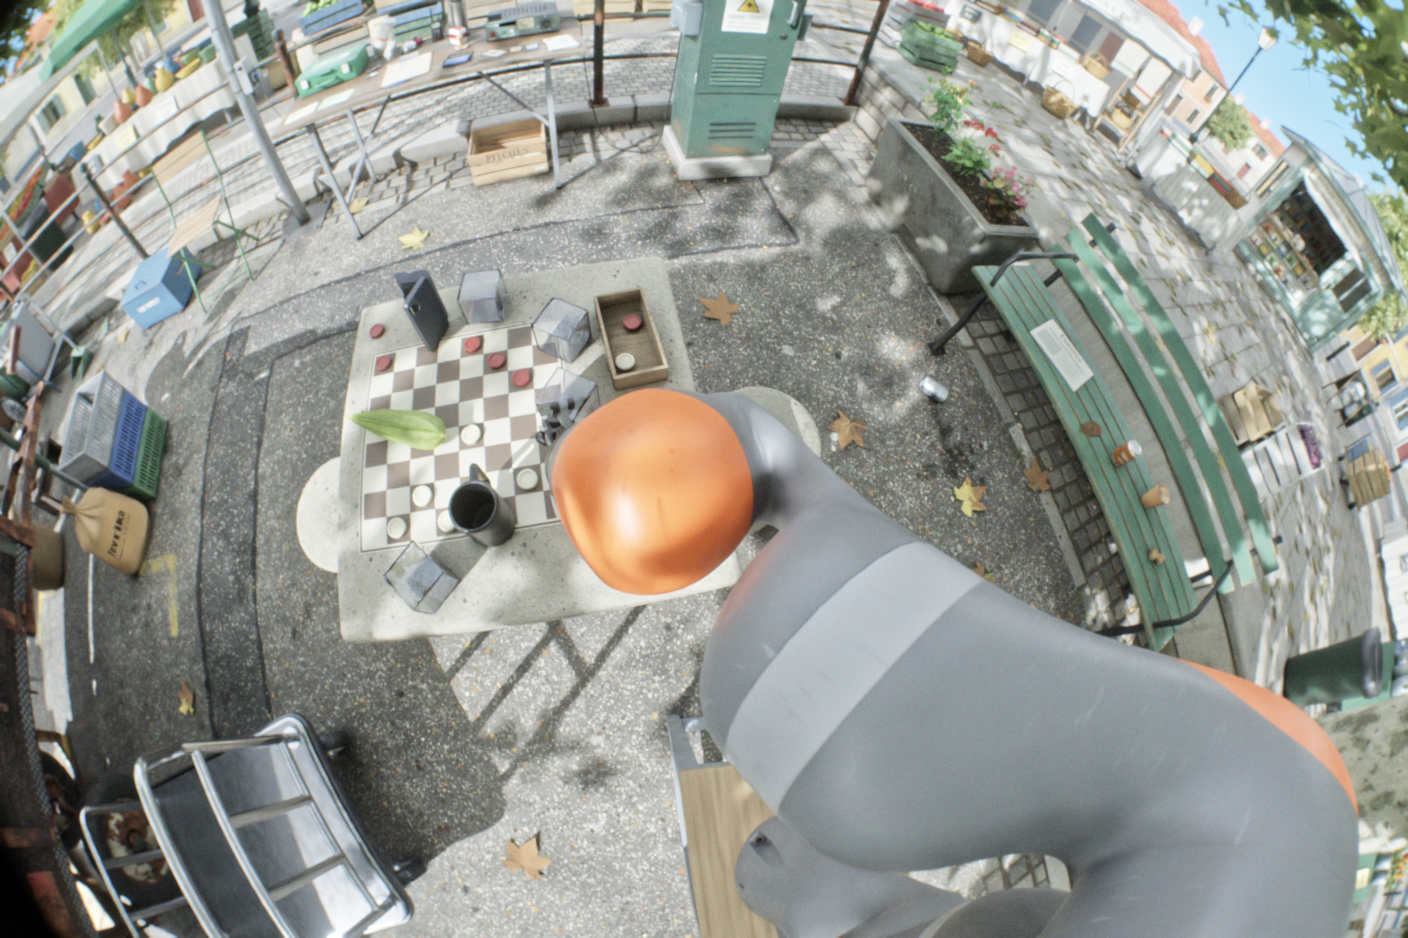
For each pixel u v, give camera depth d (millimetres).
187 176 1736
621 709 1262
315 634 1129
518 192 2061
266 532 1211
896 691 130
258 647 1039
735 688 160
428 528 700
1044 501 1812
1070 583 1668
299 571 1197
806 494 276
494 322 883
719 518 268
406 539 684
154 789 450
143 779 206
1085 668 125
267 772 690
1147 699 112
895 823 114
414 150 2024
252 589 1113
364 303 1668
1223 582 1138
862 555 173
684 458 255
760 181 2347
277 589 1146
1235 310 3461
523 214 1998
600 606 710
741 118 2013
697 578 272
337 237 1796
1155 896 61
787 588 169
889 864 117
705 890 548
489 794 1067
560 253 1924
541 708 1218
